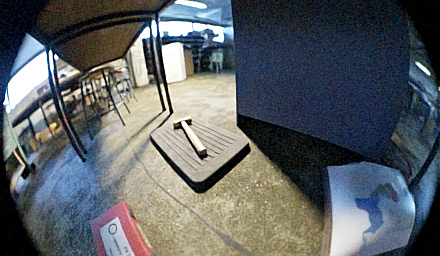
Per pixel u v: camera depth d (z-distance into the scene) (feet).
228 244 0.678
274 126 2.064
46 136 2.476
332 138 1.170
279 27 0.990
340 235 0.383
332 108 1.046
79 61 1.864
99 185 1.043
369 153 0.821
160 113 2.992
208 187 1.152
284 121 1.549
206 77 8.808
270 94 1.508
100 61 3.336
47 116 3.807
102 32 1.320
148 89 7.554
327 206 0.770
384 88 0.470
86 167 1.283
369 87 0.622
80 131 2.749
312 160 1.301
